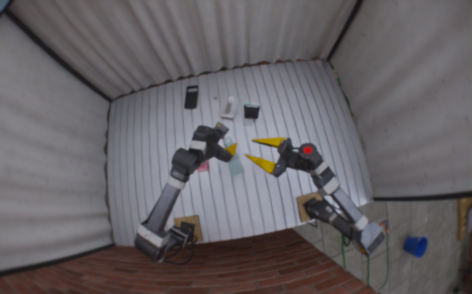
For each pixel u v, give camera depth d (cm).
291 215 82.5
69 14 36.5
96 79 80.5
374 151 80.9
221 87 100.7
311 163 47.9
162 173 89.4
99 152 87.8
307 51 96.8
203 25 68.6
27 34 27.0
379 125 74.1
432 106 40.0
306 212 80.9
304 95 98.9
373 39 61.1
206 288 67.6
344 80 94.8
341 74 98.0
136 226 82.5
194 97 99.3
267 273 75.5
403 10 36.1
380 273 136.2
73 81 66.9
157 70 92.4
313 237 154.1
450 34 21.0
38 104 43.5
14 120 30.0
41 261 29.6
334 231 154.4
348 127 93.2
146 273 85.2
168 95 100.9
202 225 82.5
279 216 82.6
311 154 48.2
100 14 45.4
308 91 98.7
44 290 31.5
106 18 48.4
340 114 94.7
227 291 63.5
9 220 21.4
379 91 68.2
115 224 82.7
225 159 58.7
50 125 52.0
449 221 137.7
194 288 68.1
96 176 82.0
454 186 31.4
